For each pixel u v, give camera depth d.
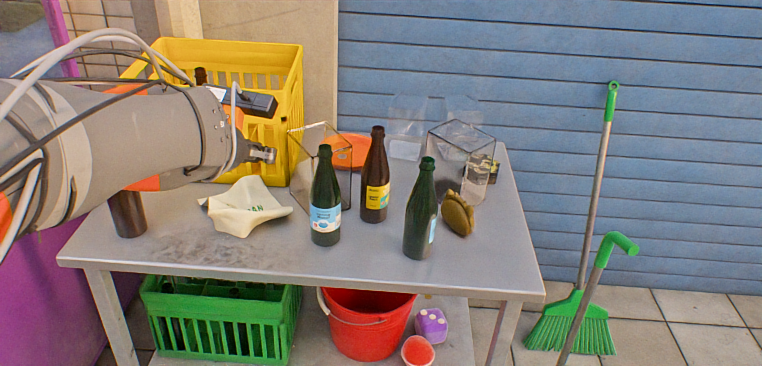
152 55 0.539
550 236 2.023
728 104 1.685
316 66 1.581
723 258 2.038
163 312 1.417
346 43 1.645
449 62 1.658
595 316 1.825
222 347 1.515
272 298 1.630
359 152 1.478
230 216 1.146
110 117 0.505
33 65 0.515
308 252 1.146
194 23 1.436
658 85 1.666
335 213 1.118
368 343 1.478
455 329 1.662
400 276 1.101
